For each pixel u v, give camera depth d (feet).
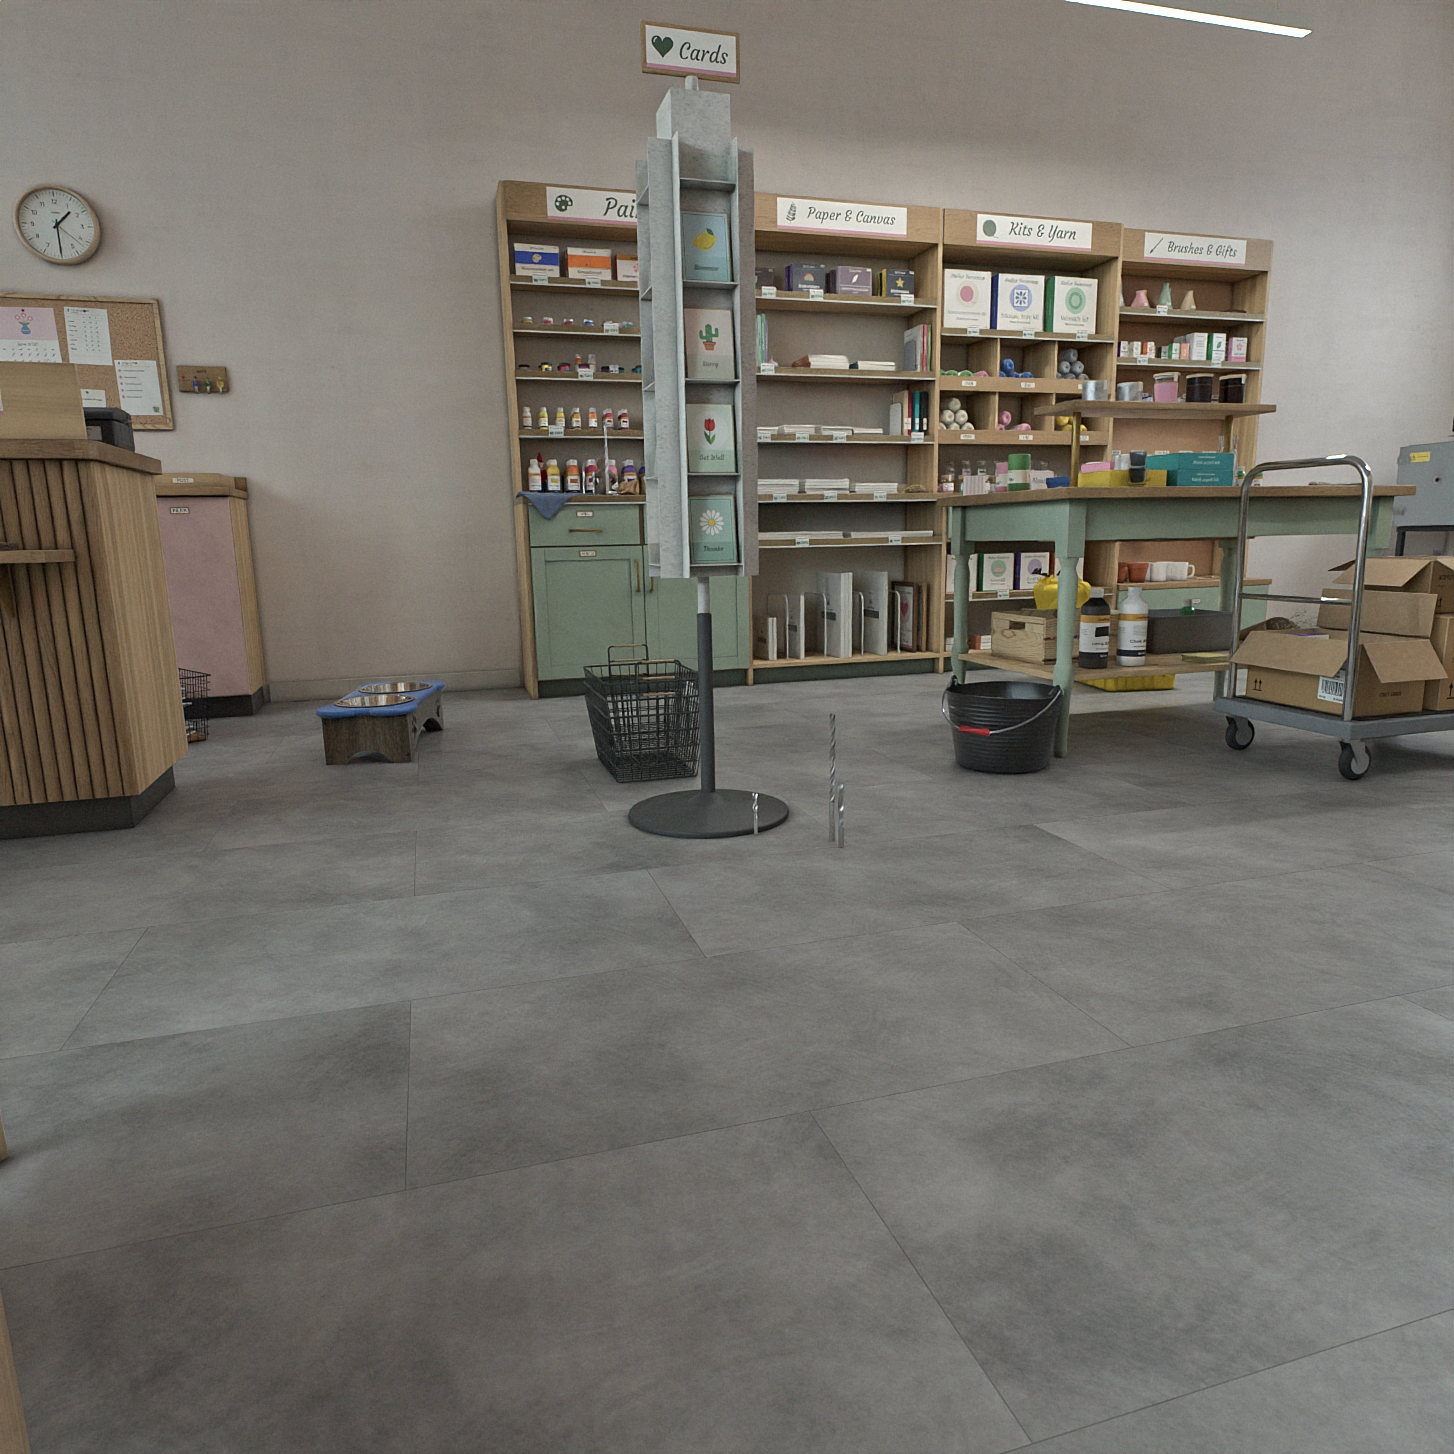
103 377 12.834
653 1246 3.166
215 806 8.588
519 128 13.765
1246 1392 2.592
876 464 16.172
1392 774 8.916
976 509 10.931
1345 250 18.109
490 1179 3.513
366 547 14.165
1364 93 17.627
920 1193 3.395
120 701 7.671
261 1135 3.800
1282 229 17.640
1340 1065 4.147
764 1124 3.809
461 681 14.852
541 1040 4.478
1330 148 17.627
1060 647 9.594
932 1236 3.187
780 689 14.456
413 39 13.199
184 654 12.555
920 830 7.514
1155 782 8.794
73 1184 3.529
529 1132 3.786
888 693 13.914
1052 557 16.273
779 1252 3.129
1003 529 10.450
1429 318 18.945
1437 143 18.274
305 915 6.035
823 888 6.327
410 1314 2.906
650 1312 2.897
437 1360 2.742
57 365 7.092
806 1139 3.710
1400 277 18.575
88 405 12.840
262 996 4.966
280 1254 3.162
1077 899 6.057
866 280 14.871
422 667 14.689
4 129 12.107
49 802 7.767
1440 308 18.979
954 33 15.296
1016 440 15.776
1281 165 17.399
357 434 13.865
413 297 13.759
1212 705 12.508
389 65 13.172
